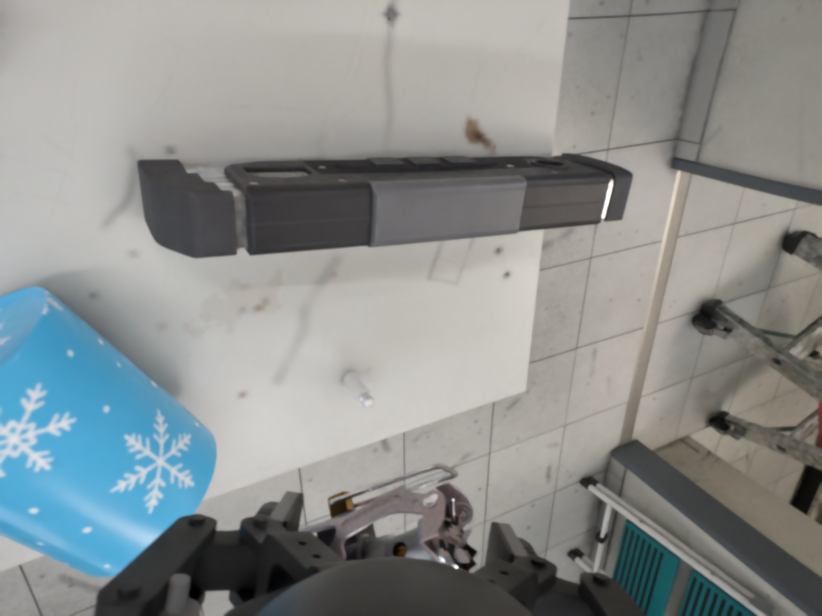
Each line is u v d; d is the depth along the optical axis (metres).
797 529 1.959
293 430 0.428
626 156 1.556
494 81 0.381
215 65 0.304
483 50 0.368
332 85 0.335
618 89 1.448
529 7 0.370
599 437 2.077
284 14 0.308
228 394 0.390
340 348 0.416
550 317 1.691
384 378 0.447
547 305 1.663
